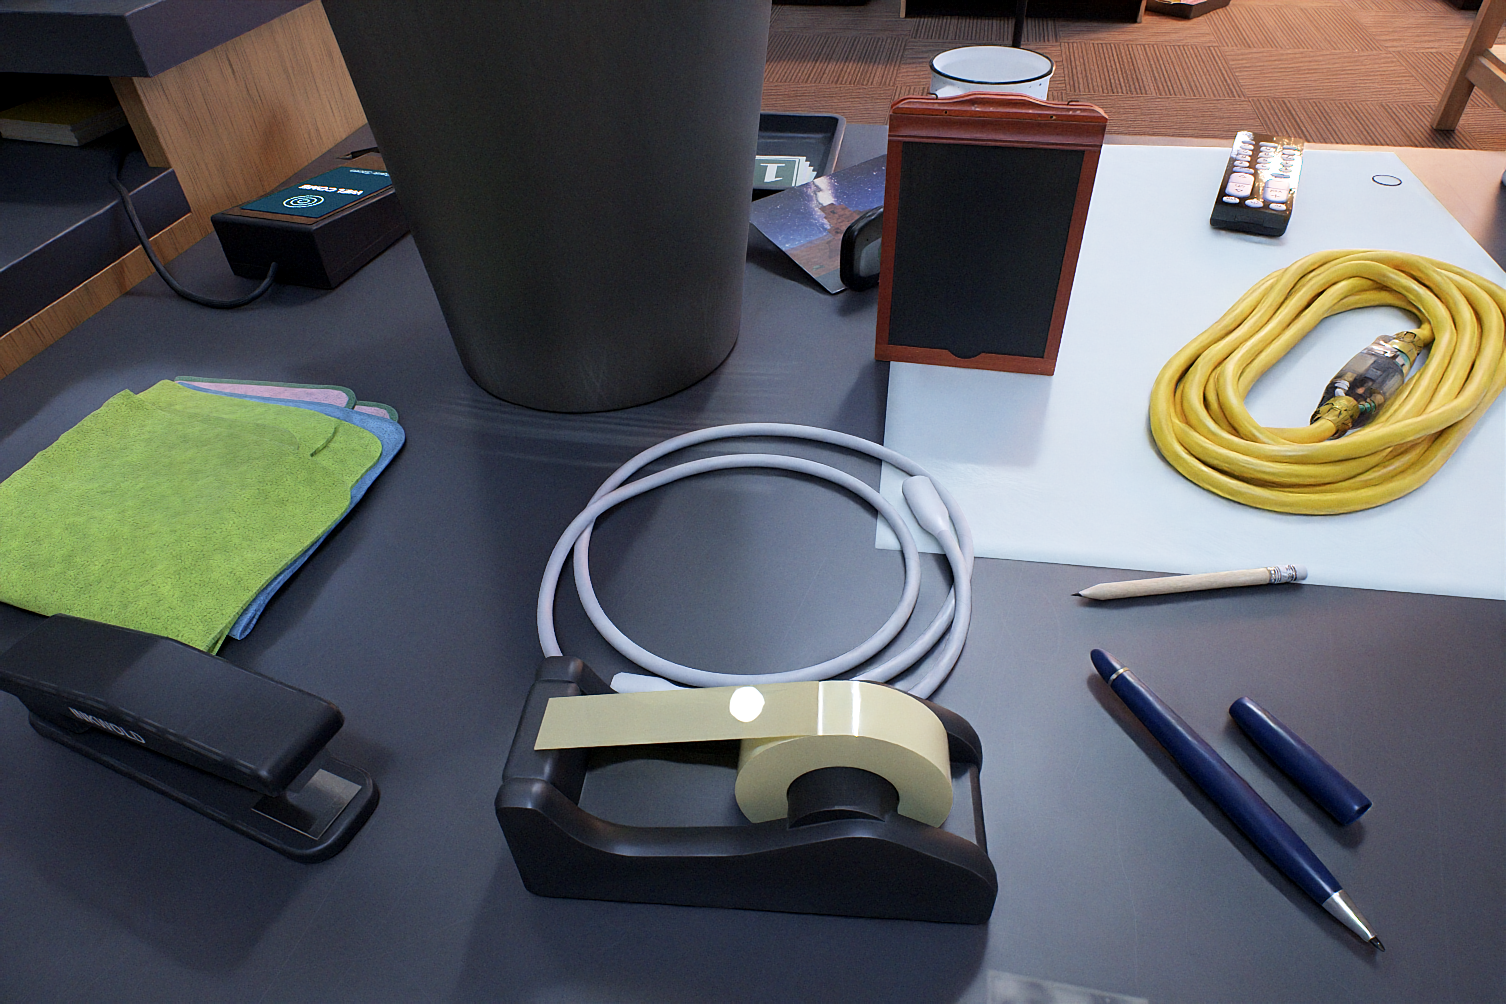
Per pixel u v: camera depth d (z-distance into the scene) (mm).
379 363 554
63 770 349
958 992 281
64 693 314
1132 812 323
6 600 399
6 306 552
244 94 716
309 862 316
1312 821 319
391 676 377
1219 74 3406
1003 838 318
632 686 358
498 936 298
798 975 286
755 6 400
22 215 604
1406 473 438
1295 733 332
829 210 653
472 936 298
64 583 397
